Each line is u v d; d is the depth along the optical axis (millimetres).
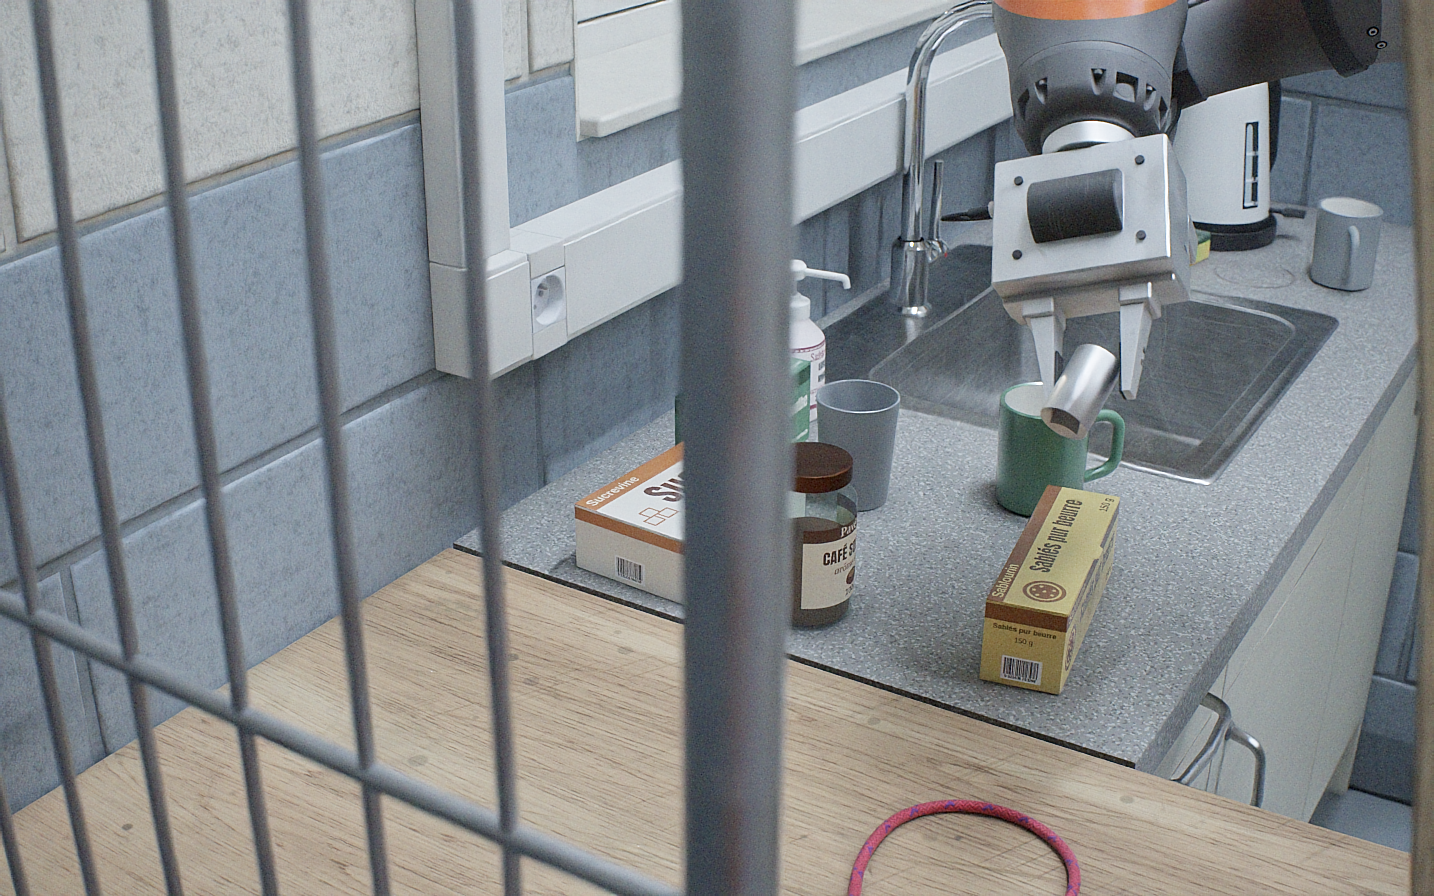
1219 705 1407
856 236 1963
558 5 1413
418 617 1341
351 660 458
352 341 1297
